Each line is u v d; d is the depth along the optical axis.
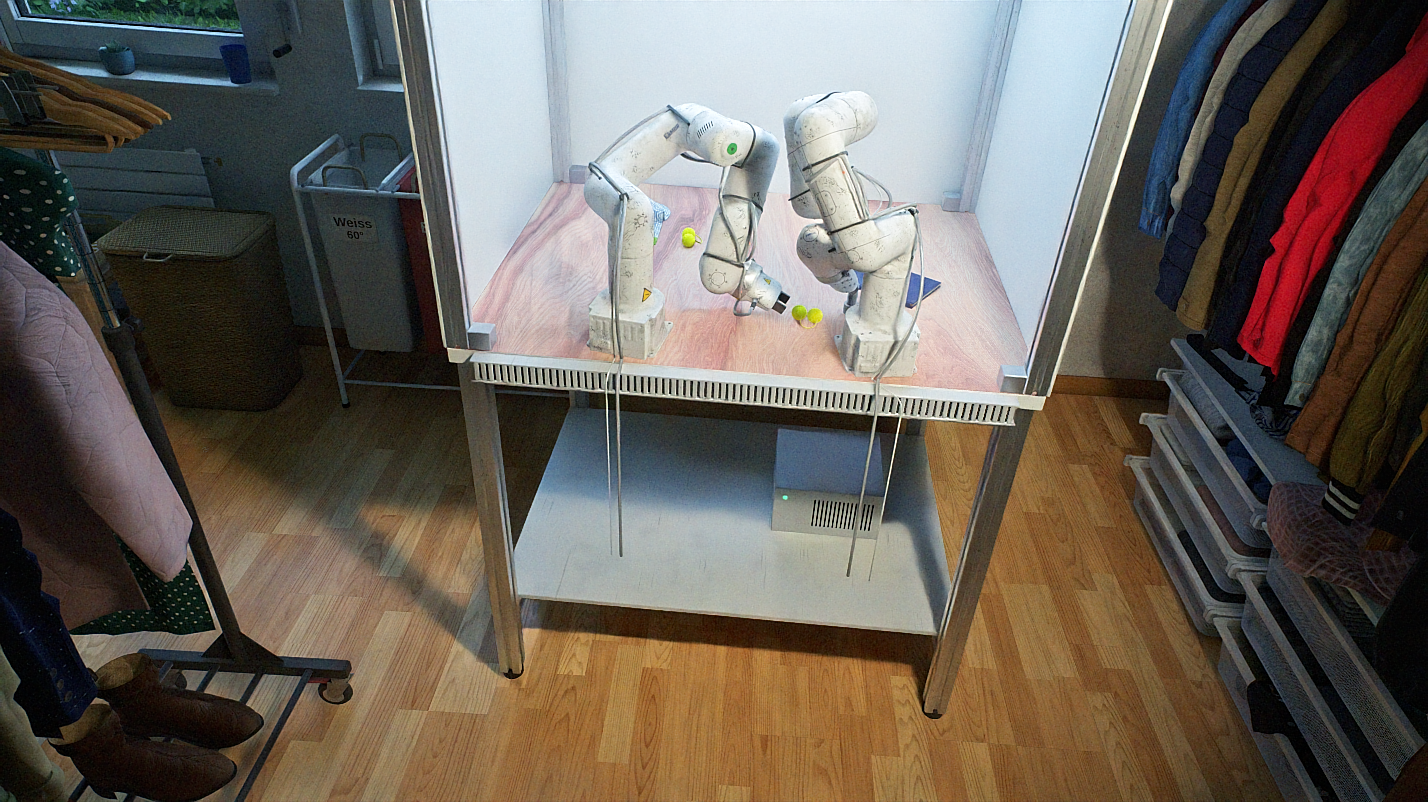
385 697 2.063
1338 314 1.547
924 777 1.960
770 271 1.914
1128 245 2.935
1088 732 2.076
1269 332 1.710
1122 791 1.959
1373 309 1.444
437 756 1.947
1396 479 1.377
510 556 1.935
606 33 2.099
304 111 2.810
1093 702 2.146
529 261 1.898
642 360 1.596
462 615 2.270
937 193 2.253
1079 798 1.939
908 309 1.802
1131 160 2.779
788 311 1.771
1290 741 1.908
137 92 2.804
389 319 2.826
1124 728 2.091
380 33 2.754
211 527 2.489
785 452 2.274
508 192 1.894
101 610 1.256
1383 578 1.665
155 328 2.753
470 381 1.658
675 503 2.304
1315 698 1.774
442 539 2.489
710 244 1.608
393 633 2.214
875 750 2.008
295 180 2.544
